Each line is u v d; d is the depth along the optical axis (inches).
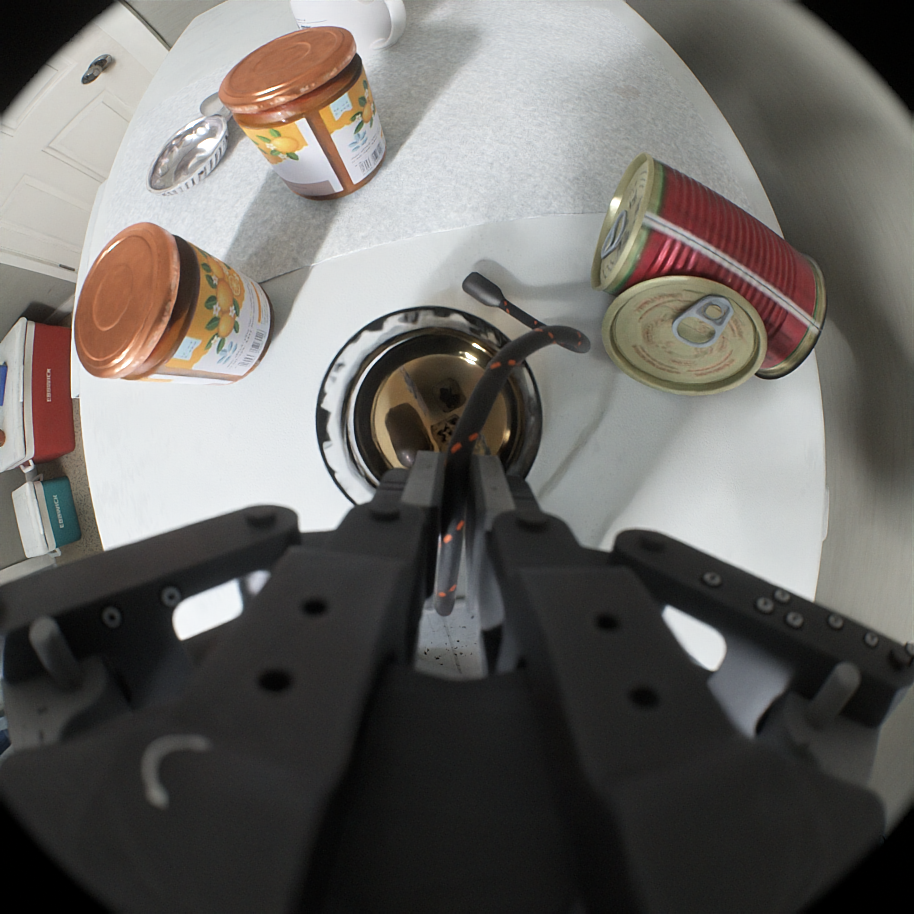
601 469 8.89
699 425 8.76
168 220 8.17
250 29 7.04
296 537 2.16
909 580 6.31
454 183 8.15
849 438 10.39
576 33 7.25
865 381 8.86
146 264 4.11
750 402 8.68
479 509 2.69
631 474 8.90
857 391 9.47
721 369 7.33
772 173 9.79
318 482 8.98
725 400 8.69
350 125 5.54
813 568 9.15
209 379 7.12
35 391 33.40
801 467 8.83
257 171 8.07
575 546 2.16
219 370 7.00
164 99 7.47
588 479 8.92
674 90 7.48
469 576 2.94
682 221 5.19
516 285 8.50
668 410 8.74
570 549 2.12
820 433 8.72
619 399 8.73
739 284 5.47
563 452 8.86
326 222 8.27
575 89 7.68
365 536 2.11
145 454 8.96
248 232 8.28
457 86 7.75
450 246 8.42
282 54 3.61
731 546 9.07
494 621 2.42
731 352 6.76
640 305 6.75
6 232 13.12
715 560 1.99
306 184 6.99
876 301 7.02
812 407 8.65
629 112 7.73
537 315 8.57
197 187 8.07
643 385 8.69
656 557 2.04
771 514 8.97
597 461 8.88
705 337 6.80
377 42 6.80
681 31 7.94
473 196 8.19
